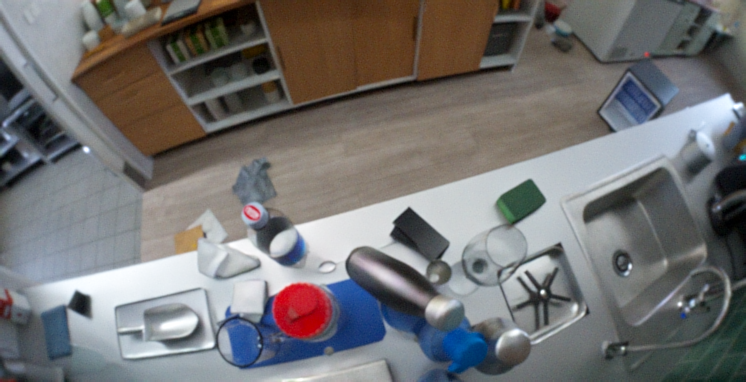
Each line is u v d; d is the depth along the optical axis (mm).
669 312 472
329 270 565
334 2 1295
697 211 590
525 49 2249
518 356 307
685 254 615
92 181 1700
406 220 577
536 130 1838
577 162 676
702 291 415
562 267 578
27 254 1364
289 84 1659
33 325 430
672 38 2059
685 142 715
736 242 527
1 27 430
